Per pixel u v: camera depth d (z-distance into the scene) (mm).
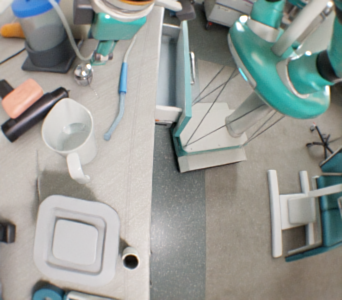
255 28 611
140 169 393
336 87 2641
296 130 1842
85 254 188
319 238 909
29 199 309
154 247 1122
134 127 424
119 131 412
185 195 1303
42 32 394
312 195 968
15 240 270
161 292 1011
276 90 542
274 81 542
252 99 1033
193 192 1324
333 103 2367
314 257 1339
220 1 1688
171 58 738
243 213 1351
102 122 410
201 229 1237
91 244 194
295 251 1109
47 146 358
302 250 1050
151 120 440
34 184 323
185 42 629
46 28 392
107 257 198
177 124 598
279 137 1728
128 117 429
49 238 190
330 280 1276
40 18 376
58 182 339
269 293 1137
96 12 146
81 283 177
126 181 376
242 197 1398
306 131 1890
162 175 1317
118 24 159
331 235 830
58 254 179
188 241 1186
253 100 1026
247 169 1500
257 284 1153
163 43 764
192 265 1127
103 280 185
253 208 1385
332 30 234
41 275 261
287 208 1403
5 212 283
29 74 405
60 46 376
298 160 1692
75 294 252
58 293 240
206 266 1142
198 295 1048
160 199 1252
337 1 128
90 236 198
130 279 305
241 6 1716
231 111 1394
